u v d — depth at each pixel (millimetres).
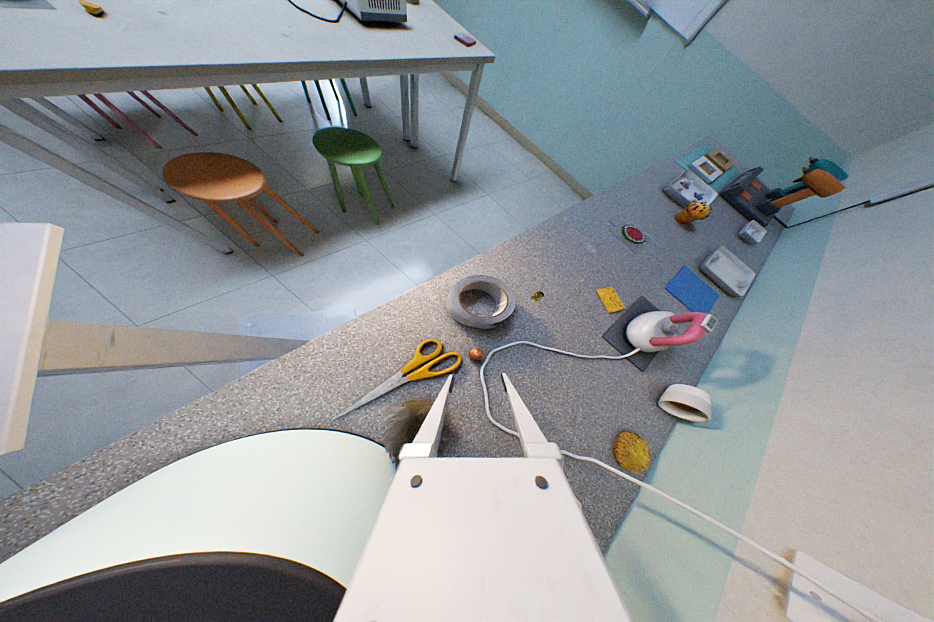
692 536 255
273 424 234
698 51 1078
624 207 547
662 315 397
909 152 762
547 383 337
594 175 1781
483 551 70
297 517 142
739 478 276
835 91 941
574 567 64
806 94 986
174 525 125
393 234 1329
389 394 273
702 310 497
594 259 456
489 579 63
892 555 182
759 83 1038
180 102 1224
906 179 633
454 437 278
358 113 1557
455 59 840
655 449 353
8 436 183
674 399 349
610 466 323
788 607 181
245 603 108
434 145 1665
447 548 71
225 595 108
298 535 134
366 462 212
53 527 177
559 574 63
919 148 747
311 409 247
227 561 113
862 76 886
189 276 981
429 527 78
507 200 1694
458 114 1861
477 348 306
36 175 945
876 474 221
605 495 307
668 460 340
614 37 1210
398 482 97
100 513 141
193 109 1232
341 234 1238
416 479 96
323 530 142
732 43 1009
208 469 170
